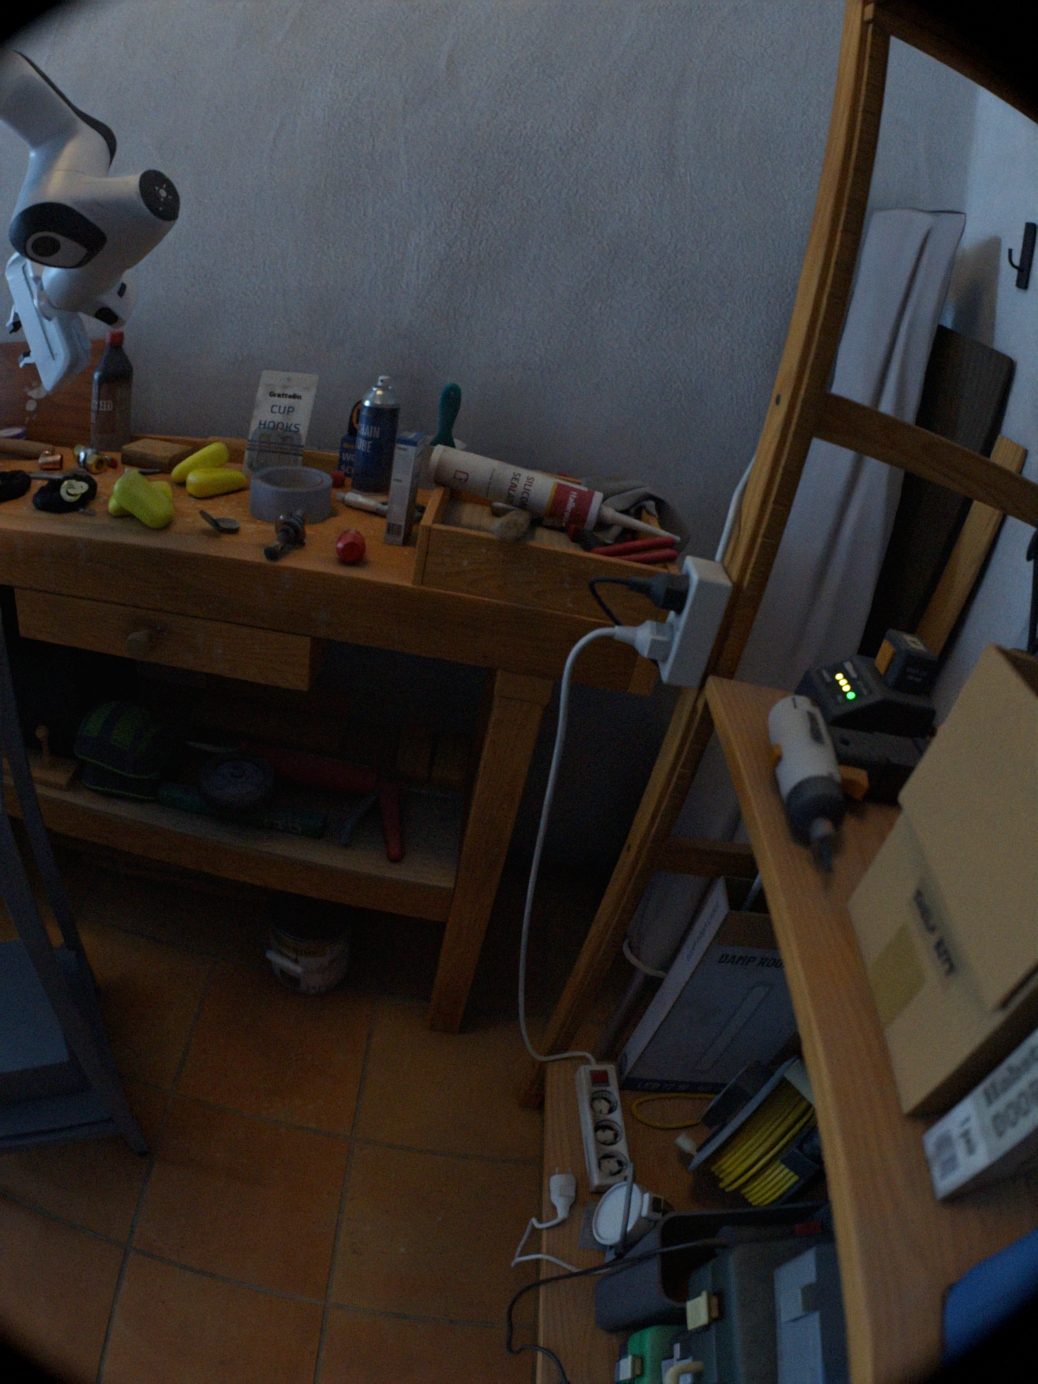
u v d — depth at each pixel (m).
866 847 0.517
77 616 0.871
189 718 1.269
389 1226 0.949
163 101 0.874
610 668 0.874
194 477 0.936
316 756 1.199
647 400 1.173
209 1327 0.712
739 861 0.857
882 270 0.905
